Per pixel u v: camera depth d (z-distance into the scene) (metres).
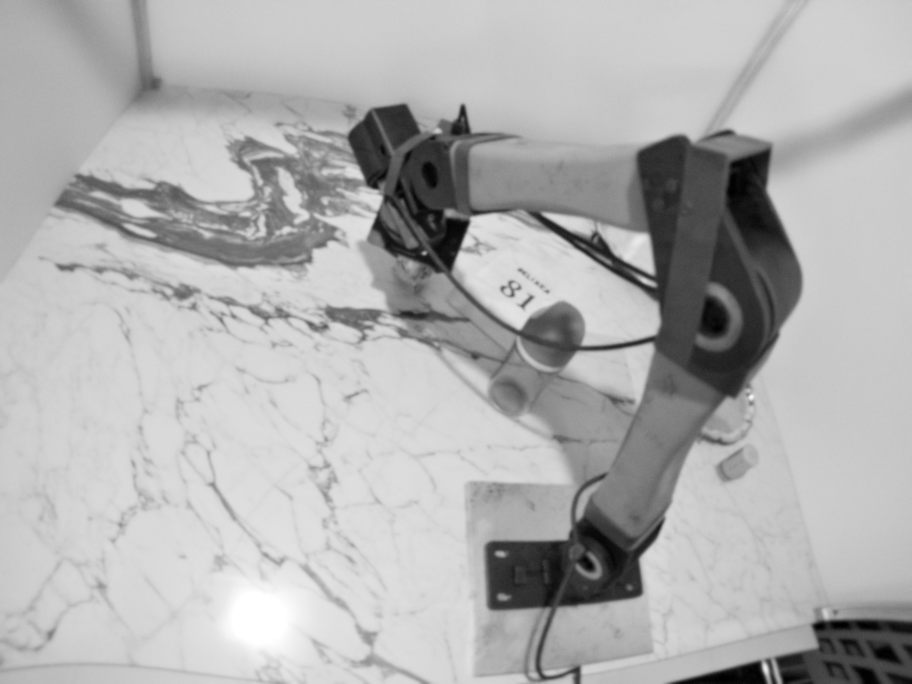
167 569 0.411
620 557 0.384
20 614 0.346
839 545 0.571
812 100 0.699
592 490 0.576
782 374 0.754
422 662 0.429
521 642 0.450
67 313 0.529
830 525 0.593
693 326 0.248
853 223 0.622
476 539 0.508
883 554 0.512
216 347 0.570
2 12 0.462
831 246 0.665
